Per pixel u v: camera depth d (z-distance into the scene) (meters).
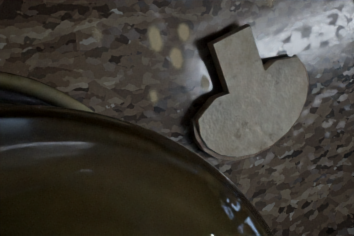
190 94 0.186
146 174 0.092
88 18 0.169
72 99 0.164
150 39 0.177
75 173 0.086
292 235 0.211
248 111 0.190
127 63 0.176
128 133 0.094
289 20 0.199
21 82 0.157
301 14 0.200
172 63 0.182
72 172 0.086
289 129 0.199
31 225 0.081
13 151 0.083
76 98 0.170
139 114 0.179
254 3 0.192
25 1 0.161
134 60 0.176
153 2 0.177
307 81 0.200
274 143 0.197
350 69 0.213
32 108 0.089
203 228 0.096
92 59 0.171
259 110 0.192
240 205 0.104
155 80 0.180
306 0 0.201
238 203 0.103
